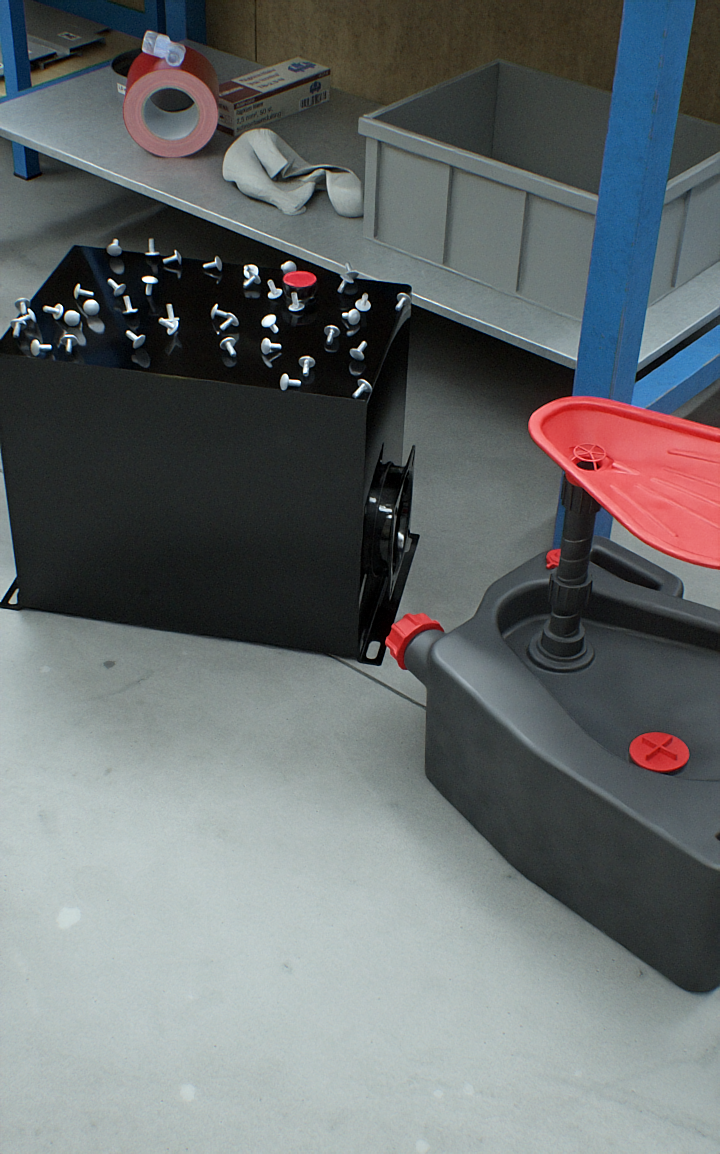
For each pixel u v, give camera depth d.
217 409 1.603
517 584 1.614
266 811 1.590
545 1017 1.404
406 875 1.529
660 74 1.531
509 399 2.218
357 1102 1.331
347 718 1.700
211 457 1.641
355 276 1.751
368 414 1.581
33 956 1.442
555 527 1.902
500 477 2.066
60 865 1.527
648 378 1.903
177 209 2.668
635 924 1.431
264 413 1.594
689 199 1.956
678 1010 1.413
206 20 2.810
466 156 1.956
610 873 1.422
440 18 2.488
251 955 1.449
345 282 1.727
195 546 1.717
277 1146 1.297
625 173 1.607
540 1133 1.313
